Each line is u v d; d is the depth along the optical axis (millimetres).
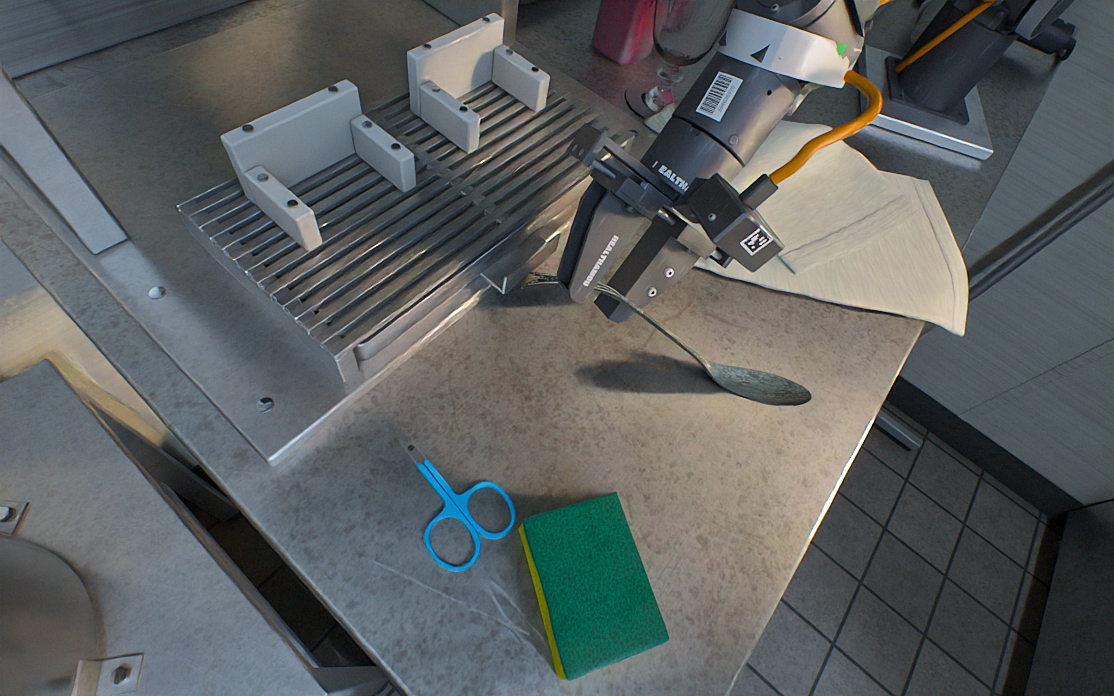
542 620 298
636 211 348
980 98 671
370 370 345
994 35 536
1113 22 824
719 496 351
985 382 1301
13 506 522
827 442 384
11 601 394
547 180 412
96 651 472
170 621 499
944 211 542
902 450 1441
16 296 599
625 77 575
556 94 468
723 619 313
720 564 329
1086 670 1040
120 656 480
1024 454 1349
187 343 335
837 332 438
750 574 328
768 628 1159
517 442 348
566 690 283
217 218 347
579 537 301
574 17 620
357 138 377
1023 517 1395
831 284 458
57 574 468
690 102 336
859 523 1315
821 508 358
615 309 384
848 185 526
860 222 500
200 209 348
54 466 549
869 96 326
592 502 312
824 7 298
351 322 324
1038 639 1175
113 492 546
